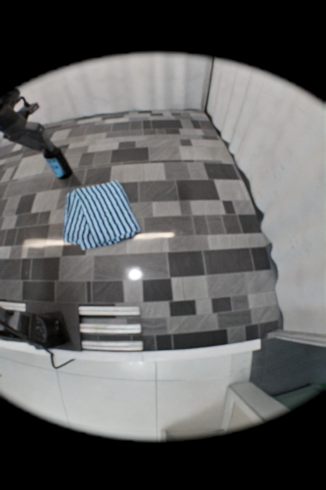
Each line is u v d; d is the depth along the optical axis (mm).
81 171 605
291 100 250
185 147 645
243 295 453
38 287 462
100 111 764
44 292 457
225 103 548
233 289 459
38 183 593
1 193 587
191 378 971
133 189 569
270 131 384
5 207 561
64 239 510
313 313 314
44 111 682
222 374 973
